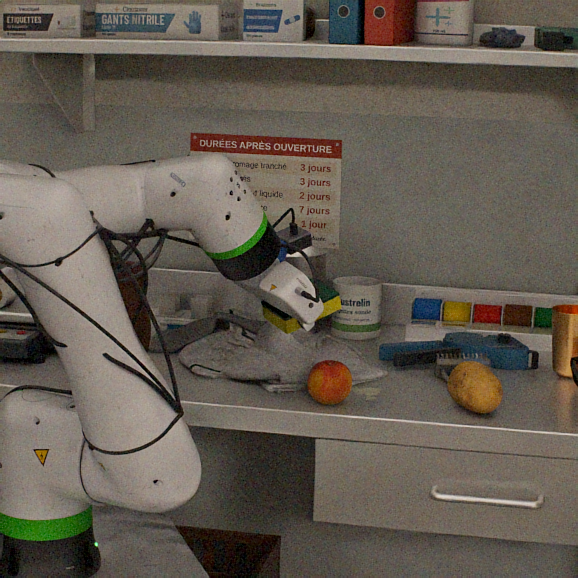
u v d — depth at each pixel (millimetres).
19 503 1834
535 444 2015
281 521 2800
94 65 2682
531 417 2076
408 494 2092
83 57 2683
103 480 1759
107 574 1895
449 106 2540
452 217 2584
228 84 2631
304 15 2389
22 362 2335
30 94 2731
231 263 1970
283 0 2370
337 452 2104
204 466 2814
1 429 1835
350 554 2779
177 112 2667
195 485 1778
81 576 1871
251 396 2165
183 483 1755
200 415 2132
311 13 2472
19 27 2482
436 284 2619
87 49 2389
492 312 2532
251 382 2241
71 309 1553
